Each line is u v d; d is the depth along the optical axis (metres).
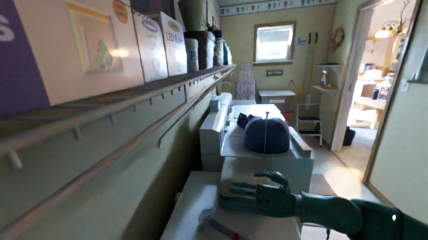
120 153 0.114
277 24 2.924
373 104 2.812
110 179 0.517
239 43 3.140
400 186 1.599
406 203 1.540
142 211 0.688
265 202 0.461
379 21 5.648
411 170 1.497
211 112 1.434
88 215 0.443
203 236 0.666
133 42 0.188
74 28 0.120
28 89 0.095
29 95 0.096
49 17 0.105
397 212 0.361
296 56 3.012
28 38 0.094
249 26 3.019
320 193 1.956
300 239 0.635
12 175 0.295
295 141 1.160
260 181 0.760
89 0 0.133
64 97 0.115
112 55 0.157
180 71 0.416
